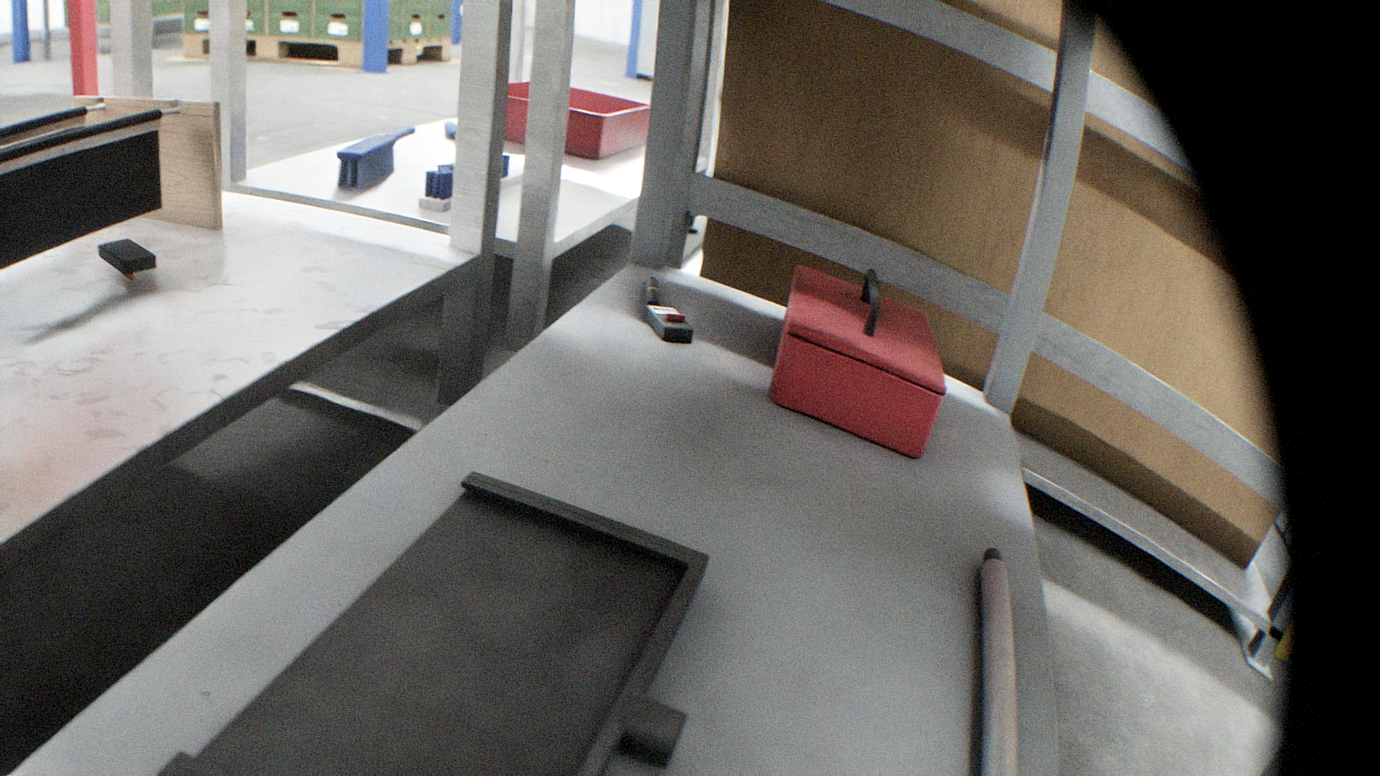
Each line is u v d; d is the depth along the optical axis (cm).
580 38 816.9
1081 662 76.8
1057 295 87.9
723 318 91.7
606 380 76.8
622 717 42.8
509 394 73.8
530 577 54.0
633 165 155.1
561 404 72.8
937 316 105.3
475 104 80.4
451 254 89.9
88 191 84.2
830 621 52.2
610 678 47.0
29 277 85.3
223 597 53.5
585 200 127.8
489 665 48.2
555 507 57.8
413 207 117.7
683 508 61.5
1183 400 71.5
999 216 87.8
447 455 65.9
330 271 84.7
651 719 42.3
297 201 122.8
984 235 91.5
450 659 48.6
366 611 51.9
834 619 52.3
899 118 89.6
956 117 83.1
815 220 99.6
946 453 71.3
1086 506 90.5
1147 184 65.5
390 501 61.2
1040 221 66.1
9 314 77.7
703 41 94.2
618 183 140.2
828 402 71.8
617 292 95.0
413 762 43.1
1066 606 84.8
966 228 93.0
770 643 50.6
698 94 99.5
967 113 81.4
